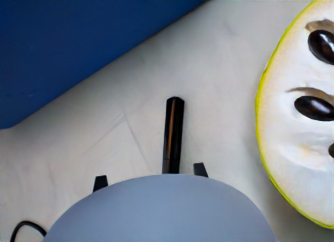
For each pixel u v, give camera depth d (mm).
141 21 212
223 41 213
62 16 174
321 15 135
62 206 300
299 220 185
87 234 83
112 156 266
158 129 241
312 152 138
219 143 213
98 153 275
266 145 146
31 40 187
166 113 223
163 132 238
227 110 210
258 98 149
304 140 138
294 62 140
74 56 227
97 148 276
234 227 84
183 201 90
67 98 299
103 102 273
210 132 217
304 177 137
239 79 206
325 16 134
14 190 343
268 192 195
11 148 348
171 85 235
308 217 136
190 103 226
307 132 137
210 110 217
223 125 212
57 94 290
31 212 326
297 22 140
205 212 87
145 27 222
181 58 231
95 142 277
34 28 176
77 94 291
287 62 142
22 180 336
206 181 103
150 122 245
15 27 169
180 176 104
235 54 208
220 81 214
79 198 287
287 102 143
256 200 199
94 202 95
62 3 163
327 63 135
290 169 140
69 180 295
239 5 207
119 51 246
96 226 84
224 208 91
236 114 207
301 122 138
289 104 143
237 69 207
